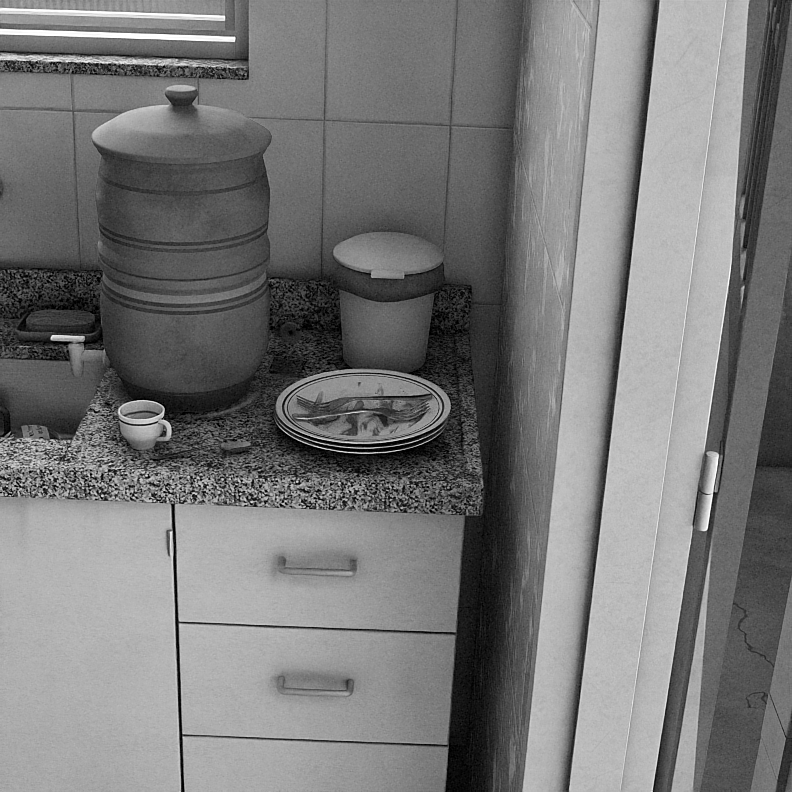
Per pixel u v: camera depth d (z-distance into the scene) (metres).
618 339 1.443
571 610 1.580
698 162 1.352
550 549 1.548
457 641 2.646
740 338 1.458
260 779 2.120
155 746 2.096
